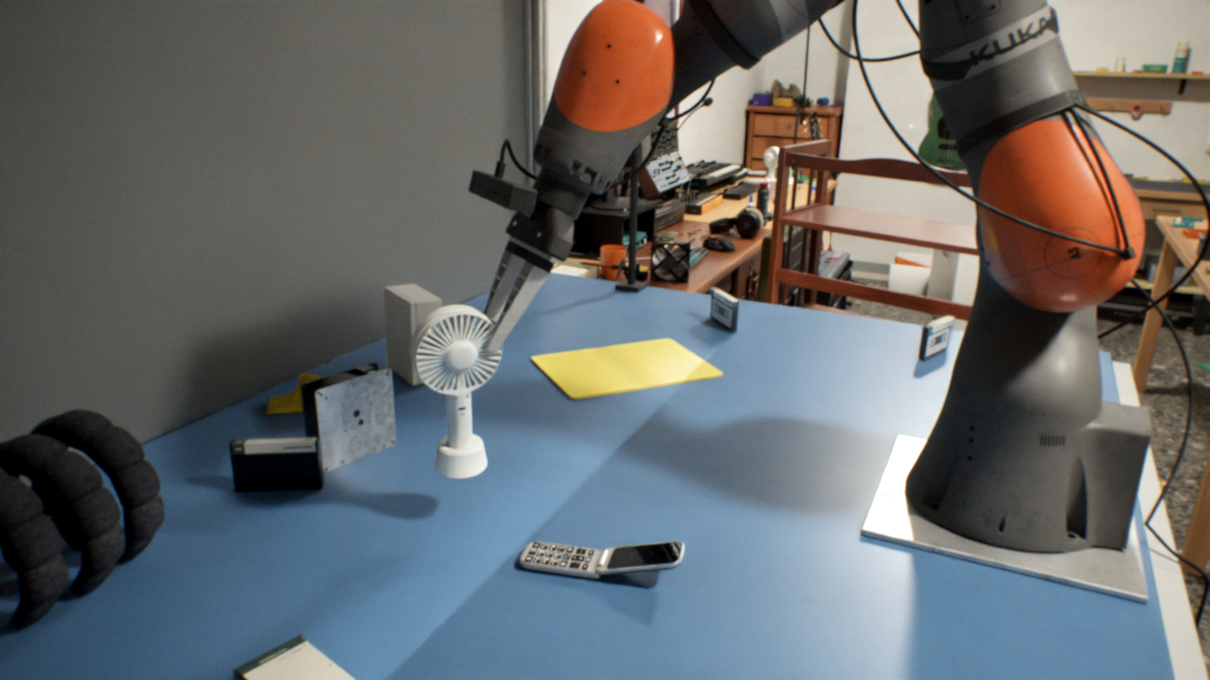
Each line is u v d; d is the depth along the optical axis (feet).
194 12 4.089
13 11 3.388
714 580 3.251
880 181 18.832
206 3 4.138
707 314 6.332
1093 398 3.391
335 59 4.938
